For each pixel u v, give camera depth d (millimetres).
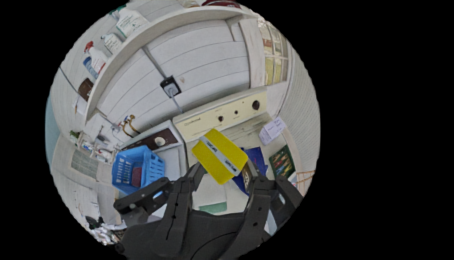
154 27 103
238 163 62
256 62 267
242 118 436
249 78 397
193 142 555
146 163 368
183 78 439
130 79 380
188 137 550
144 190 52
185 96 547
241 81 438
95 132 699
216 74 417
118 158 563
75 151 845
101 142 733
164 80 407
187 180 63
